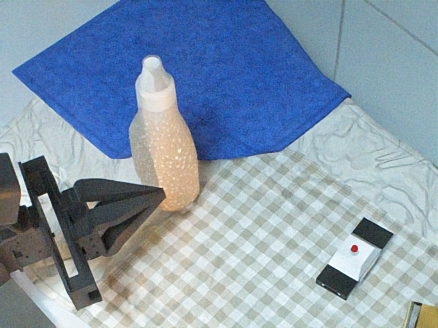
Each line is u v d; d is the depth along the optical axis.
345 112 1.032
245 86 1.043
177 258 0.942
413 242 0.949
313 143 1.012
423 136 1.189
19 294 1.154
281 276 0.930
